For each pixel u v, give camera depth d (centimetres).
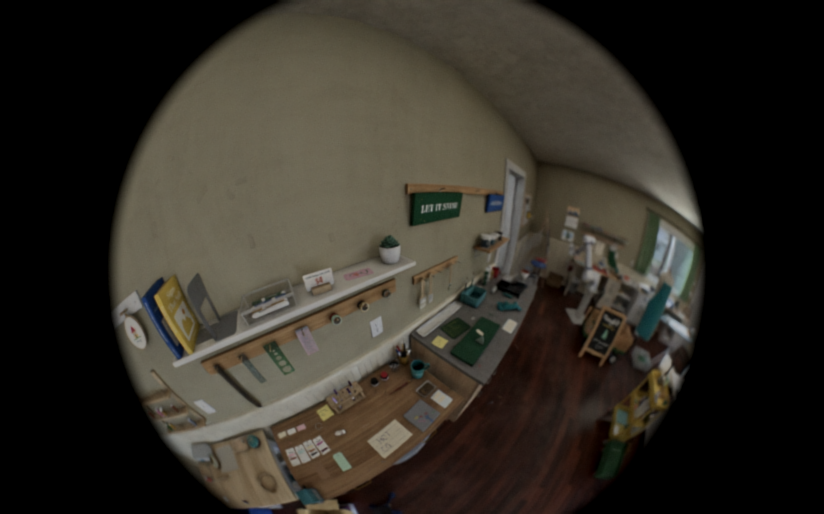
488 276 159.5
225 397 35.0
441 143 76.7
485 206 132.0
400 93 50.8
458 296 143.8
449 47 39.2
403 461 85.2
